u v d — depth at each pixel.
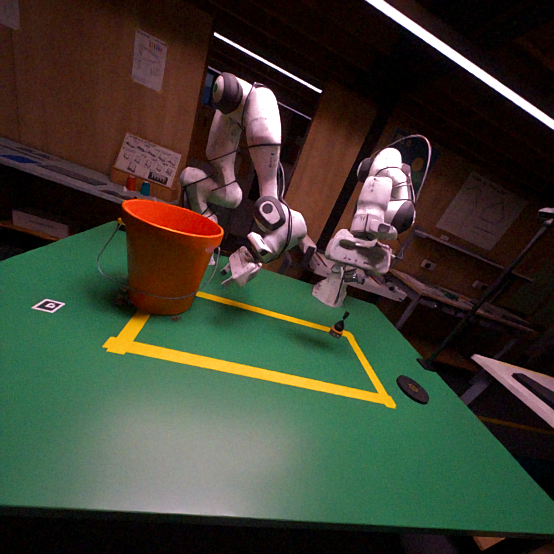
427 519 0.458
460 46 1.276
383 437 0.596
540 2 1.080
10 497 0.294
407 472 0.533
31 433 0.354
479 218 2.425
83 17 1.545
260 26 2.298
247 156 4.181
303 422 0.547
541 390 1.045
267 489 0.403
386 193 0.660
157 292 0.633
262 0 1.963
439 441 0.657
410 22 1.228
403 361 0.991
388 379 0.832
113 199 1.520
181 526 0.904
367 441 0.567
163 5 1.550
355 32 1.837
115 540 0.815
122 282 0.756
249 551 0.912
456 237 2.509
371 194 0.663
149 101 1.771
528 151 2.697
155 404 0.459
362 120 1.945
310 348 0.822
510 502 0.565
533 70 1.735
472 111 2.381
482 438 0.738
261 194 0.810
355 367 0.821
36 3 1.499
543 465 1.410
